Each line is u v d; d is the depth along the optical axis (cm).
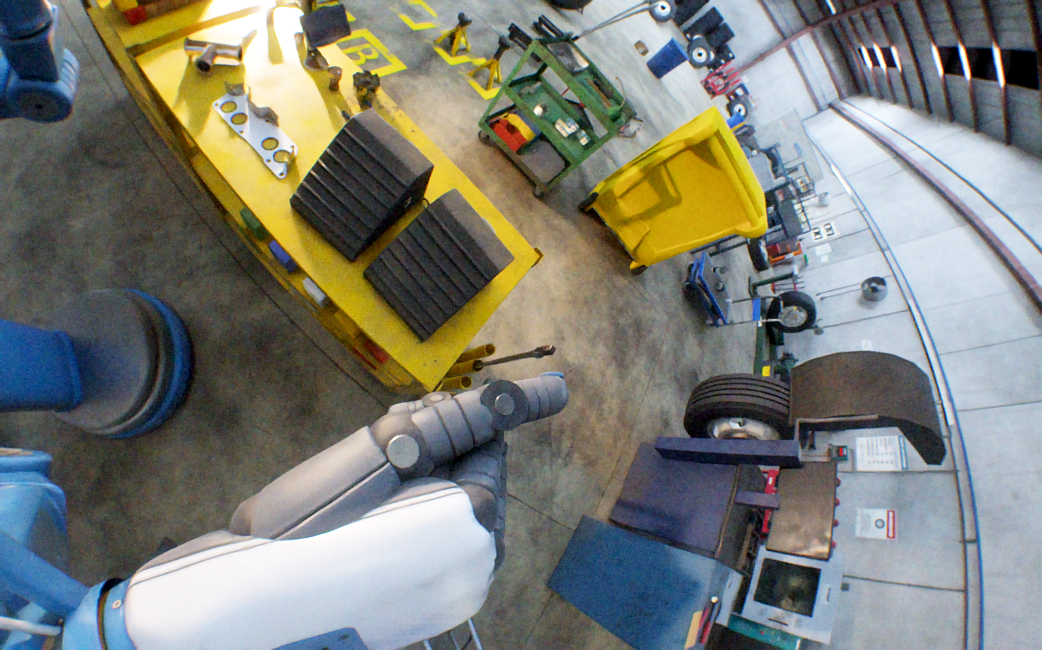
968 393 217.0
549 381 15.0
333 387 119.2
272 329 106.1
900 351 346.8
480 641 125.8
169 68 28.7
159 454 64.9
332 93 54.6
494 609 136.6
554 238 220.6
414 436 10.5
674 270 326.9
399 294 56.6
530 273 200.9
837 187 722.1
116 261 60.9
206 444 79.1
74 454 39.4
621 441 223.1
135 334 53.9
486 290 72.9
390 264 54.8
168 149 75.8
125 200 63.0
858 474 304.1
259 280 104.7
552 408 14.7
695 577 109.0
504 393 13.3
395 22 166.4
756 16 977.5
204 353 85.1
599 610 125.5
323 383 116.7
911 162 483.6
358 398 125.3
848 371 125.4
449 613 9.1
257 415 95.7
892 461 271.6
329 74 49.8
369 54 150.9
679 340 303.2
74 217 45.8
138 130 64.1
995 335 206.3
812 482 116.7
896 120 622.1
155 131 70.2
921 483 220.7
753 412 166.3
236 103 39.8
